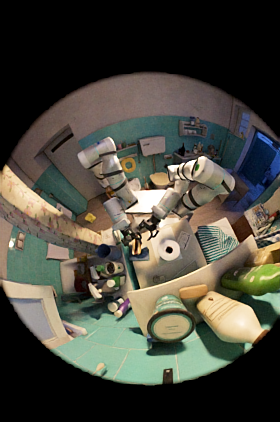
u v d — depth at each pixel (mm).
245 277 126
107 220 1959
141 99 367
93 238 638
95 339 132
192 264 642
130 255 738
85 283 987
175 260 676
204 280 243
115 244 717
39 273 639
